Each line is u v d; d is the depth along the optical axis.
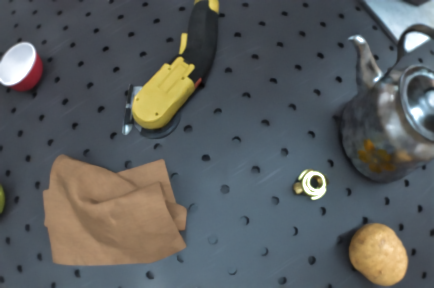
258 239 0.409
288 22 0.494
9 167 0.436
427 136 0.284
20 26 0.508
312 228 0.411
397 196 0.419
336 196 0.421
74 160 0.417
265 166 0.433
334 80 0.466
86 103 0.460
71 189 0.376
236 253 0.405
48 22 0.506
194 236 0.411
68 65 0.479
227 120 0.450
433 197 0.417
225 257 0.404
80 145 0.443
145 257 0.385
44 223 0.402
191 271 0.399
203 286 0.405
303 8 0.502
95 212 0.355
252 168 0.445
